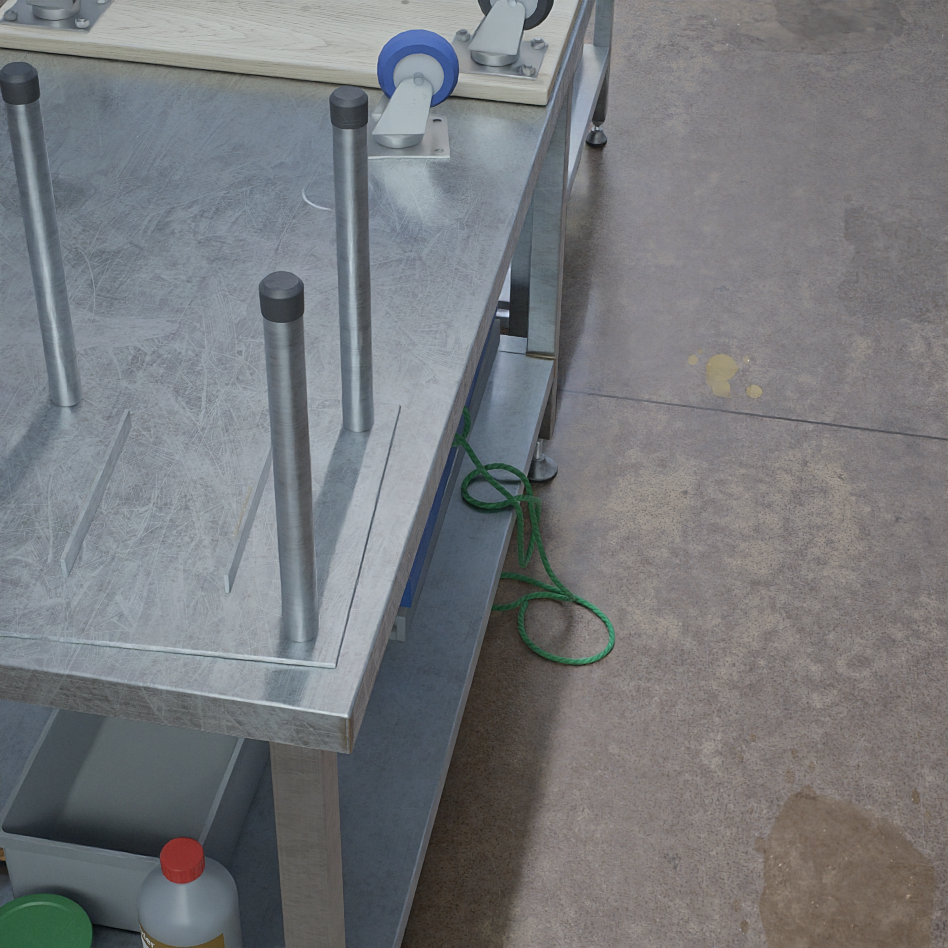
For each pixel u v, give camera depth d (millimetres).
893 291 3122
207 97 1943
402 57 1814
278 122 1906
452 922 2126
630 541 2630
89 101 1933
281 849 1434
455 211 1780
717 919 2135
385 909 1869
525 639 2467
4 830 1797
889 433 2828
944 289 3129
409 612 2155
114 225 1752
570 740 2341
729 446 2798
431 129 1894
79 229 1746
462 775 2294
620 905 2148
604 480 2732
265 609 1352
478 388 2468
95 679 1306
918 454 2790
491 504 2336
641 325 3034
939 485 2736
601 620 2507
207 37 2001
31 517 1425
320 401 1542
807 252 3209
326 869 1439
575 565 2590
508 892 2160
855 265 3180
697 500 2701
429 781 1998
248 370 1581
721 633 2492
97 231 1743
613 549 2617
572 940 2110
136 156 1849
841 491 2721
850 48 3793
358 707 1307
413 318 1644
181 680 1303
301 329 1166
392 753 2027
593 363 2952
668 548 2620
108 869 1785
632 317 3051
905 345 3004
